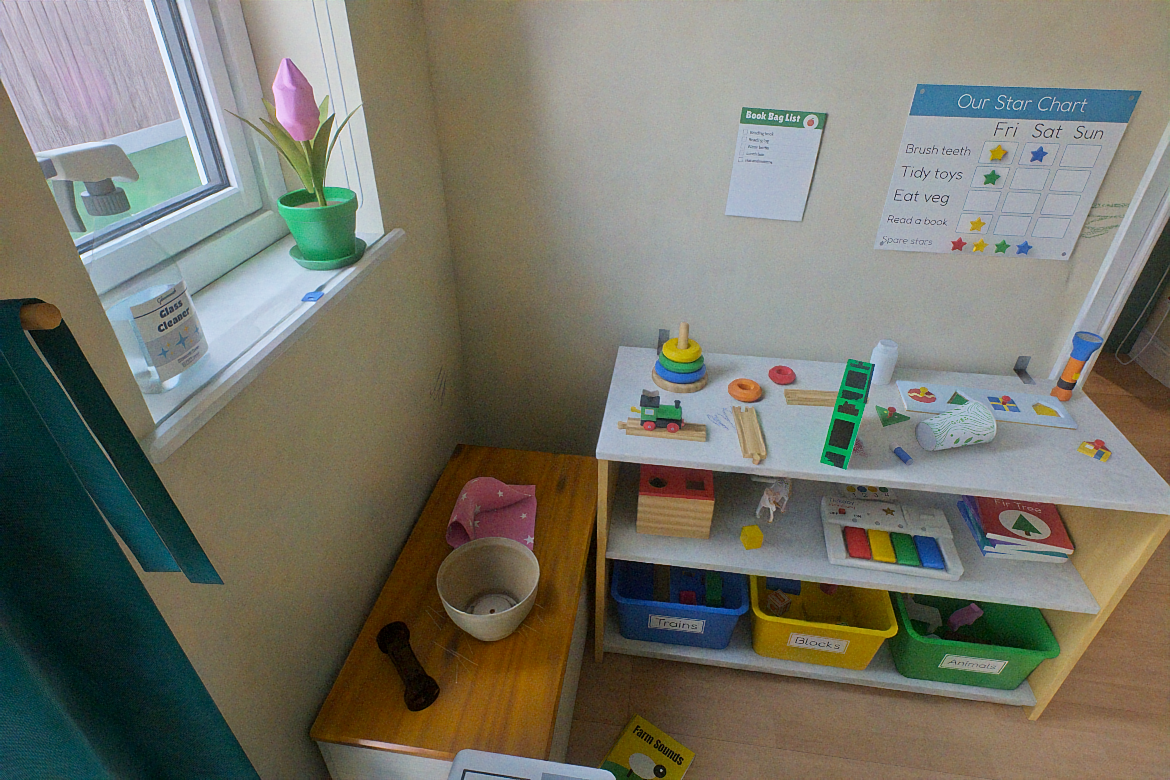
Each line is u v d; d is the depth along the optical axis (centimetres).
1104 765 129.2
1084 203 117.9
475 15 115.7
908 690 141.8
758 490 143.4
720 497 141.4
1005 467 110.5
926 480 107.4
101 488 50.7
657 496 126.2
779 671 140.5
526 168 129.3
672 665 146.8
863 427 119.8
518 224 135.9
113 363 57.6
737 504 139.6
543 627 106.0
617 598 136.1
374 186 104.3
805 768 128.1
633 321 144.4
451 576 106.1
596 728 134.5
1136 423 228.1
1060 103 110.0
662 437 116.3
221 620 75.3
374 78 100.7
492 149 128.2
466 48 118.9
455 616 97.4
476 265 142.4
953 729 135.0
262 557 82.2
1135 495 104.8
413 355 125.6
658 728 134.6
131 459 52.6
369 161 102.2
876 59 110.7
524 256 139.6
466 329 151.8
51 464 35.7
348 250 96.5
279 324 81.6
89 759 32.3
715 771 127.5
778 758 129.7
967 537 132.1
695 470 131.6
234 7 90.7
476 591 109.7
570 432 164.0
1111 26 103.7
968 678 134.9
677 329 144.0
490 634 99.0
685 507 126.7
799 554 127.8
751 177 123.8
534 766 79.9
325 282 91.6
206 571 59.4
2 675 28.0
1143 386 248.7
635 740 130.7
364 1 95.7
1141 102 108.7
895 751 131.1
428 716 93.2
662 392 129.1
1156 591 165.9
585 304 143.8
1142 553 109.1
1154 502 103.5
